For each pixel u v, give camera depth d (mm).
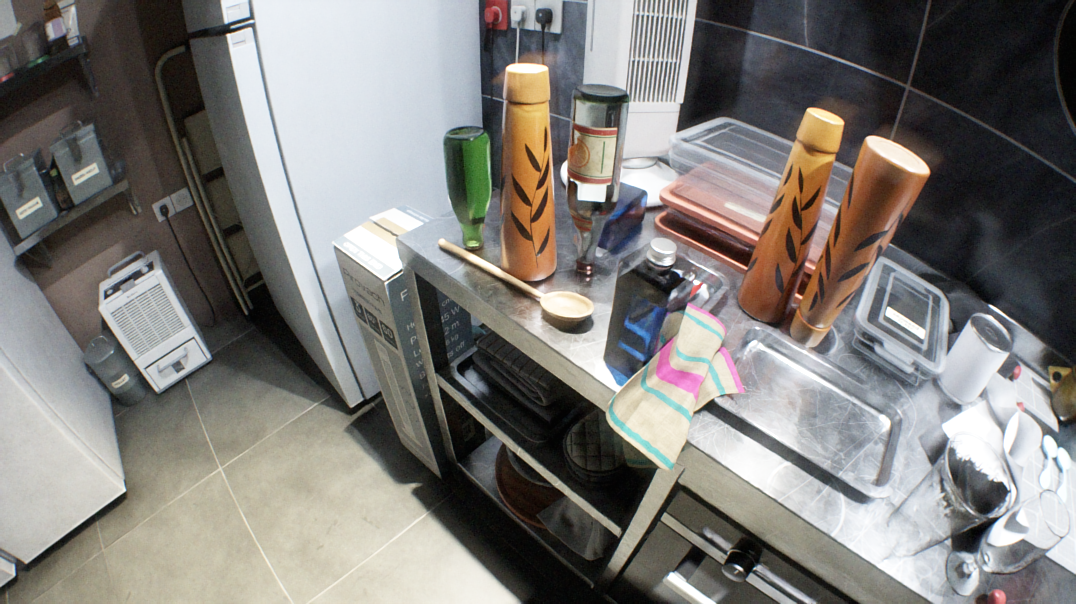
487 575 1099
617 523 681
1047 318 460
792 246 507
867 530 353
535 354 580
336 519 1188
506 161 527
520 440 799
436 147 1195
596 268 664
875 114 583
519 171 525
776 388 497
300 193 960
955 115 475
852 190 401
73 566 856
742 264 665
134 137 1154
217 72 819
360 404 1511
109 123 1048
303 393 1531
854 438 438
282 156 889
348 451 1368
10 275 803
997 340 404
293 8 710
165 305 1337
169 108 1185
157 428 1342
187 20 923
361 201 1104
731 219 663
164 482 1184
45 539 811
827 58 594
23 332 798
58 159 840
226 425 1395
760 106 735
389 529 1182
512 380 834
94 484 957
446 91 1117
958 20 391
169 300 1345
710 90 790
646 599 761
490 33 1100
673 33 642
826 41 579
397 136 1084
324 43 807
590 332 566
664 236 735
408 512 1227
